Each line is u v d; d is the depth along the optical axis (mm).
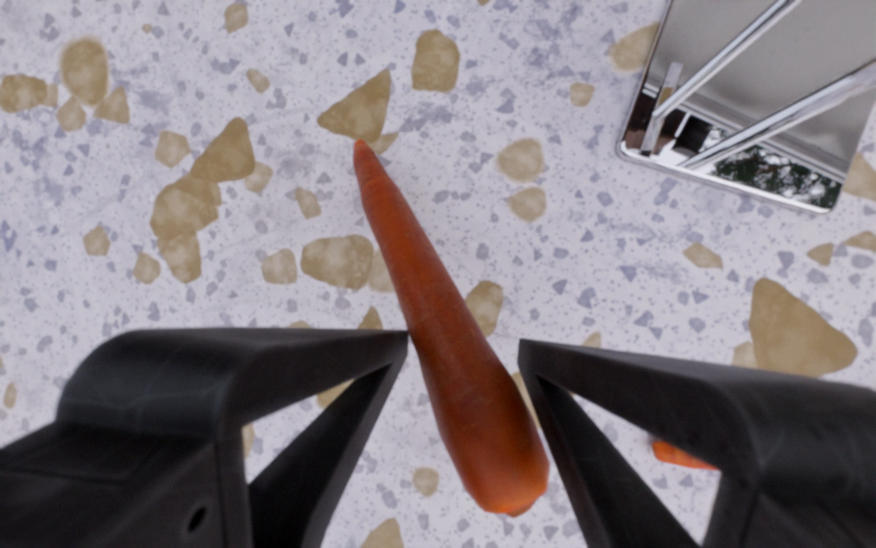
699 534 157
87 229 195
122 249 192
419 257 108
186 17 191
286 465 61
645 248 162
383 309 175
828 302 153
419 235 116
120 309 191
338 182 179
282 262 182
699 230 160
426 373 93
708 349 158
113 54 196
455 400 84
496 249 170
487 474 76
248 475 181
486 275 170
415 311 99
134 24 195
